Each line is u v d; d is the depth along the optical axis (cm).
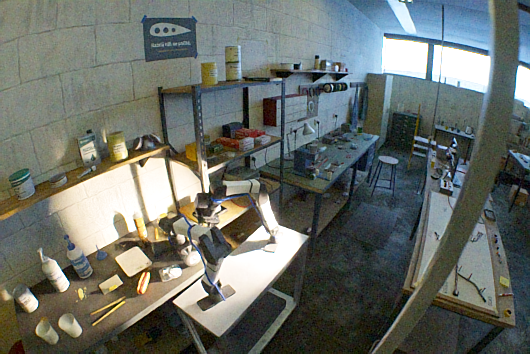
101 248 133.4
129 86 125.2
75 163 110.4
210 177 205.0
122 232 147.2
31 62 72.7
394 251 253.1
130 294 104.8
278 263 133.7
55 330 74.3
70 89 96.1
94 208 126.5
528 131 364.3
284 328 176.2
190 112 169.4
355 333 166.4
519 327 121.6
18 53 64.7
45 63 79.4
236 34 178.6
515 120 383.9
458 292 98.8
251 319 159.9
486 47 374.5
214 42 164.7
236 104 205.1
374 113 522.4
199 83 167.4
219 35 165.8
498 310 81.5
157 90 142.0
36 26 66.8
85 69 99.3
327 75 331.0
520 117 378.4
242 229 219.7
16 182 74.0
